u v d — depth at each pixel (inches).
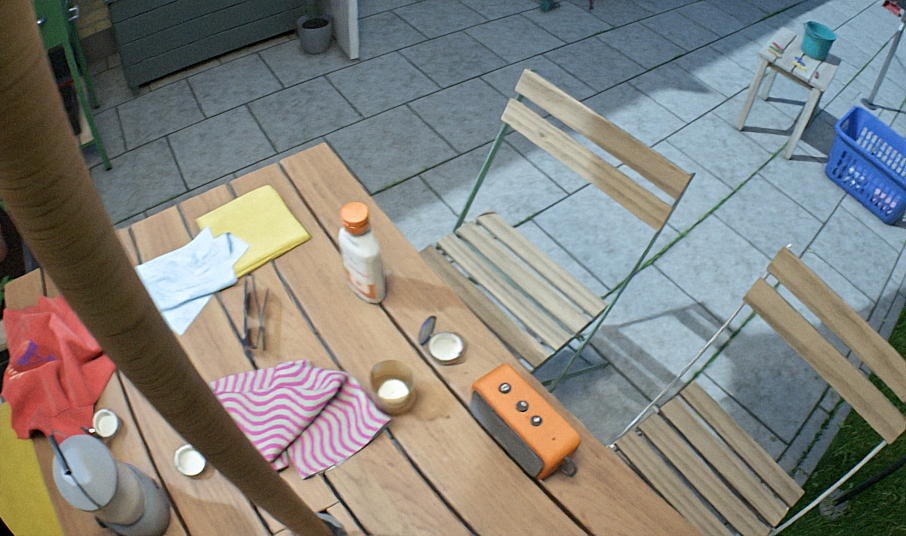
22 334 24.03
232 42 99.38
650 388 59.25
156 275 30.86
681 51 120.86
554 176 85.63
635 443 35.74
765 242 78.49
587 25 124.73
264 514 21.30
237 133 85.74
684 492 32.53
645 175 40.22
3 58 4.07
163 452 22.41
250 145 83.93
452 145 88.79
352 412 26.64
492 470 25.17
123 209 69.94
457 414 27.54
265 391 25.83
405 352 30.16
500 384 25.67
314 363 28.73
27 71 4.49
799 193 87.96
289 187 38.88
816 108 101.36
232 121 87.87
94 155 77.37
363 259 29.53
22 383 20.69
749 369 61.38
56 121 5.19
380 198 78.49
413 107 95.23
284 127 87.99
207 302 30.52
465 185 82.25
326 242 35.55
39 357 22.97
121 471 17.18
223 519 20.45
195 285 31.02
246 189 38.18
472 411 27.15
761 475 33.21
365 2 123.75
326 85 97.79
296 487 22.88
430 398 28.11
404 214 76.71
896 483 45.31
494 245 49.35
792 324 32.42
